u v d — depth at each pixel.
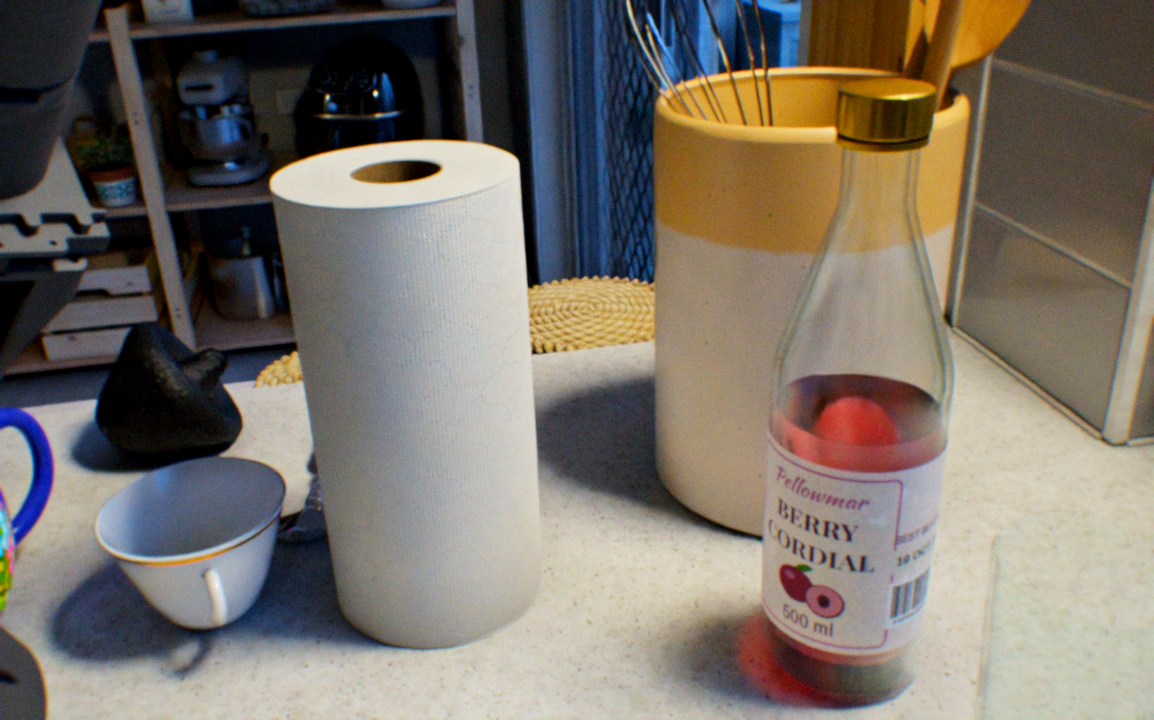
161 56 3.019
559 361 0.807
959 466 0.643
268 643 0.526
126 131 3.080
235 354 2.987
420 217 0.423
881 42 0.834
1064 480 0.624
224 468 0.568
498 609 0.519
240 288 3.027
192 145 2.828
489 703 0.480
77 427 0.748
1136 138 0.600
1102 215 0.637
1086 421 0.678
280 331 2.984
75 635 0.538
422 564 0.494
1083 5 0.630
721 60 5.468
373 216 0.421
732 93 0.617
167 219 2.756
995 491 0.617
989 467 0.641
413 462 0.470
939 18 0.482
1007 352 0.756
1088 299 0.660
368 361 0.450
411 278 0.433
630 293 0.989
